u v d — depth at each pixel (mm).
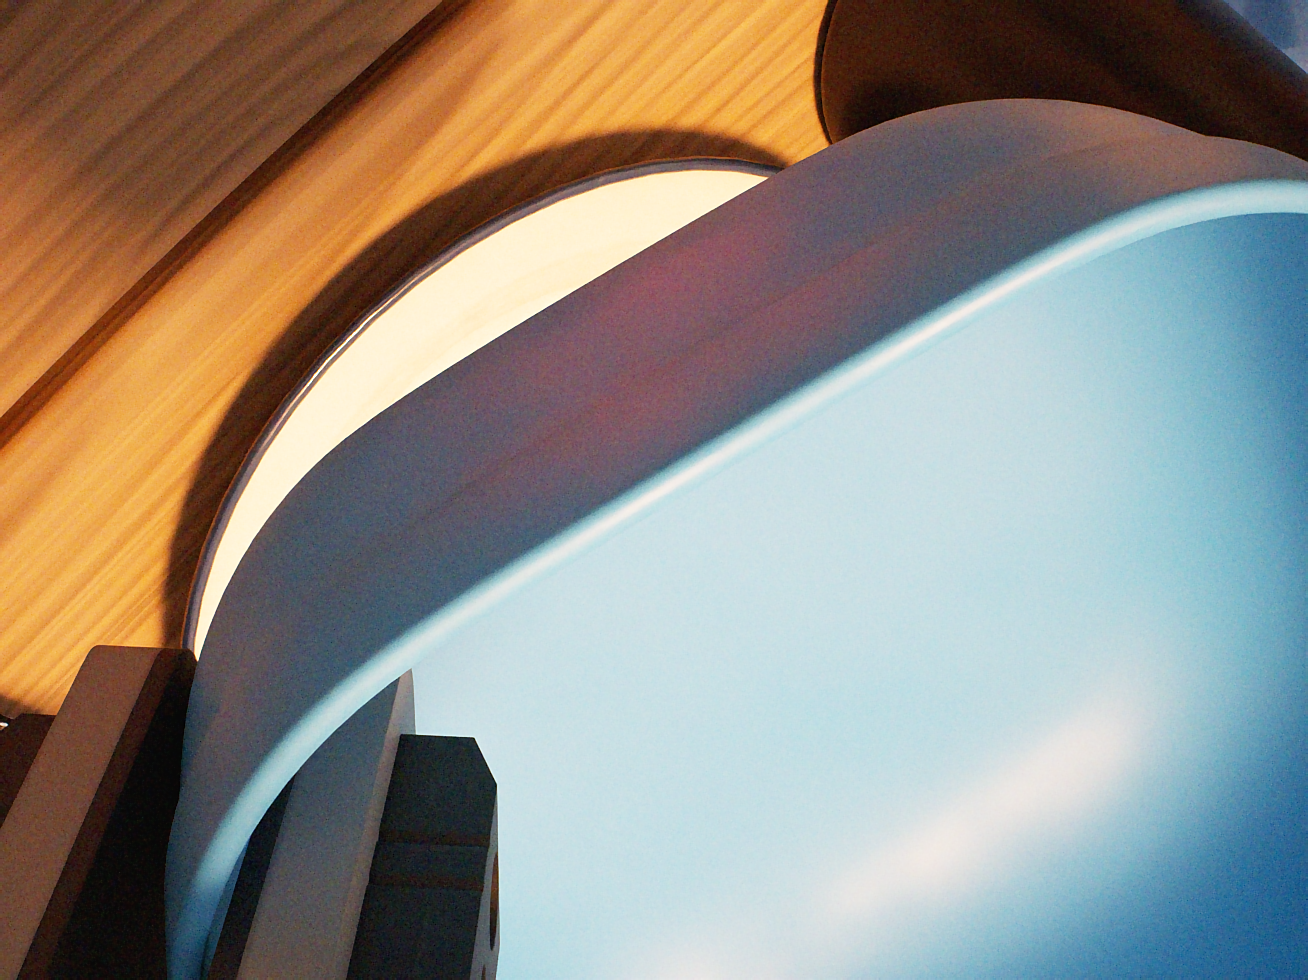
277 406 318
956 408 139
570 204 329
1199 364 134
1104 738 164
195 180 296
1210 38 316
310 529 102
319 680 87
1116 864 165
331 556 98
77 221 286
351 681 86
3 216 277
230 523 328
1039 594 153
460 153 328
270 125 298
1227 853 161
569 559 85
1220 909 160
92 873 96
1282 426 134
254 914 93
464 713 140
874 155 104
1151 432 142
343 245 325
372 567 92
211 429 335
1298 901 154
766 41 355
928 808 163
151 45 273
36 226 282
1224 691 159
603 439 90
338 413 330
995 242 87
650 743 149
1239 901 159
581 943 158
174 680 113
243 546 336
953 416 139
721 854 159
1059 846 166
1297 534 142
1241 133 306
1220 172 87
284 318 328
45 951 90
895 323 85
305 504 106
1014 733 162
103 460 323
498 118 328
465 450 98
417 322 327
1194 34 317
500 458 95
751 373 88
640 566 138
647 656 143
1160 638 158
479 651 137
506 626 137
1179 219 85
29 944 90
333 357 315
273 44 287
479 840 106
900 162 101
